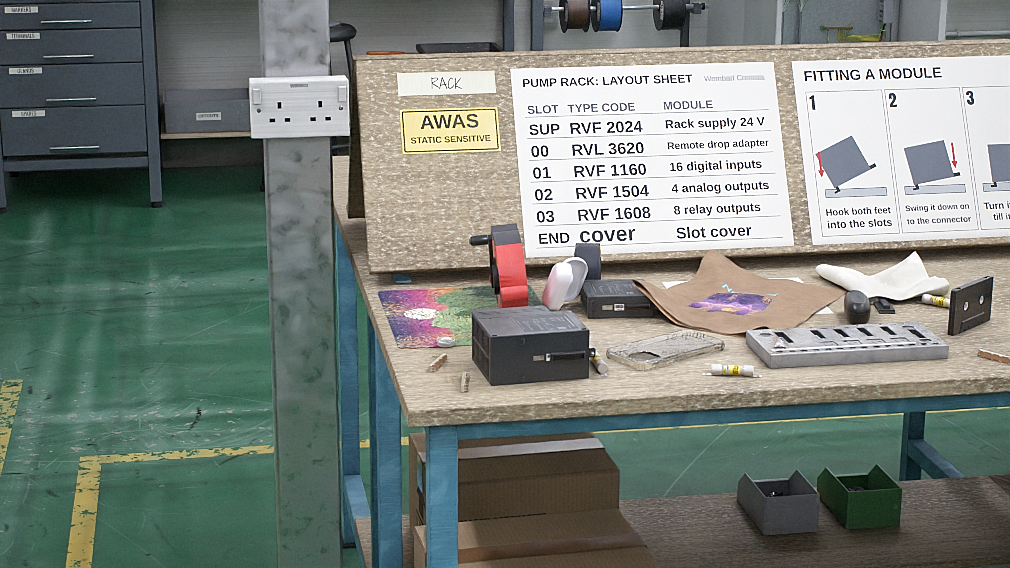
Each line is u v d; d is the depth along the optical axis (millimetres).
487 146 2749
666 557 3245
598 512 2941
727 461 4155
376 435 2991
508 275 2452
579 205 2752
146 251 5900
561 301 2535
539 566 2745
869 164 2838
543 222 2737
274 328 2813
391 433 2868
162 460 4154
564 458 3195
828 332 2405
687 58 2829
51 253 5874
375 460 3003
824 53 2866
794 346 2348
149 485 4012
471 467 3153
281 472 2878
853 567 3207
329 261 2796
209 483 4024
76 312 5254
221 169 7067
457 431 2232
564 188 2754
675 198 2777
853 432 4335
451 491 2251
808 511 3340
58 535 3755
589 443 3258
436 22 7119
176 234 6109
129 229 6172
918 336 2408
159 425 4371
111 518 3839
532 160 2755
